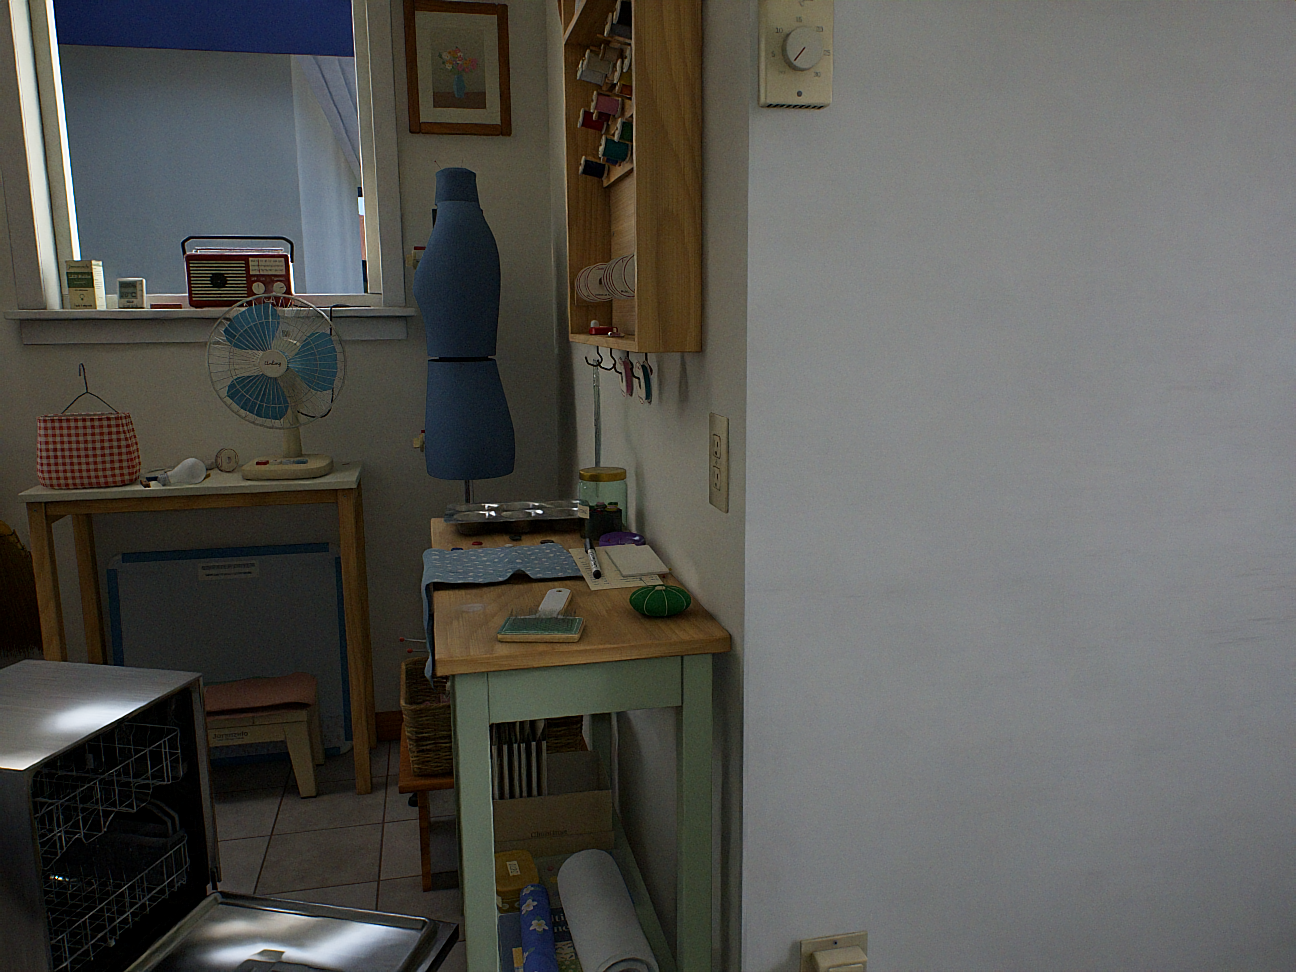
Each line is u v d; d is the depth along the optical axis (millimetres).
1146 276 1184
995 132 1113
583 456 2310
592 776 1971
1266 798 1362
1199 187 1179
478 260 2263
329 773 2620
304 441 2639
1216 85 1161
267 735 2433
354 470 2499
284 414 2407
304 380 2375
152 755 1796
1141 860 1334
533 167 2643
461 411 2320
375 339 2622
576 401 2378
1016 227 1138
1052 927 1322
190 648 2624
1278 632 1317
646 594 1261
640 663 1202
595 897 1441
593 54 1626
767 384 1106
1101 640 1260
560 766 1955
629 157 1531
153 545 2603
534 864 1684
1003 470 1188
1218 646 1300
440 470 2351
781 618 1159
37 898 1430
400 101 2545
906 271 1118
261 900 1791
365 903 2038
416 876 2134
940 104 1093
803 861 1222
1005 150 1119
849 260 1102
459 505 1874
